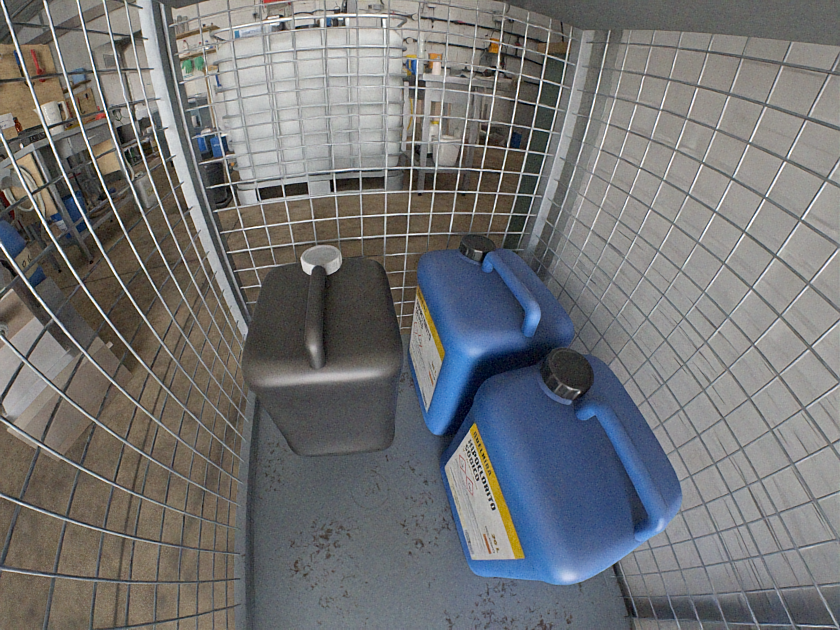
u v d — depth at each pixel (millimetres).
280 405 421
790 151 103
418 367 678
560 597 367
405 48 1268
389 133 1644
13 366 425
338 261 506
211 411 734
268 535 476
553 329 425
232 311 634
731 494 188
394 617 374
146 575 404
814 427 112
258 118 1427
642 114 302
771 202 140
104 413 688
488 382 368
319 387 387
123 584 372
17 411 424
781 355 161
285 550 458
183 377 811
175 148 362
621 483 244
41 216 143
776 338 168
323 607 384
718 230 236
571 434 296
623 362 449
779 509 130
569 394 317
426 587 414
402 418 679
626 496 232
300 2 2239
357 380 386
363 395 421
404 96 1800
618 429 249
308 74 1300
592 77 369
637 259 395
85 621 277
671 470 242
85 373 610
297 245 1372
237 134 1472
